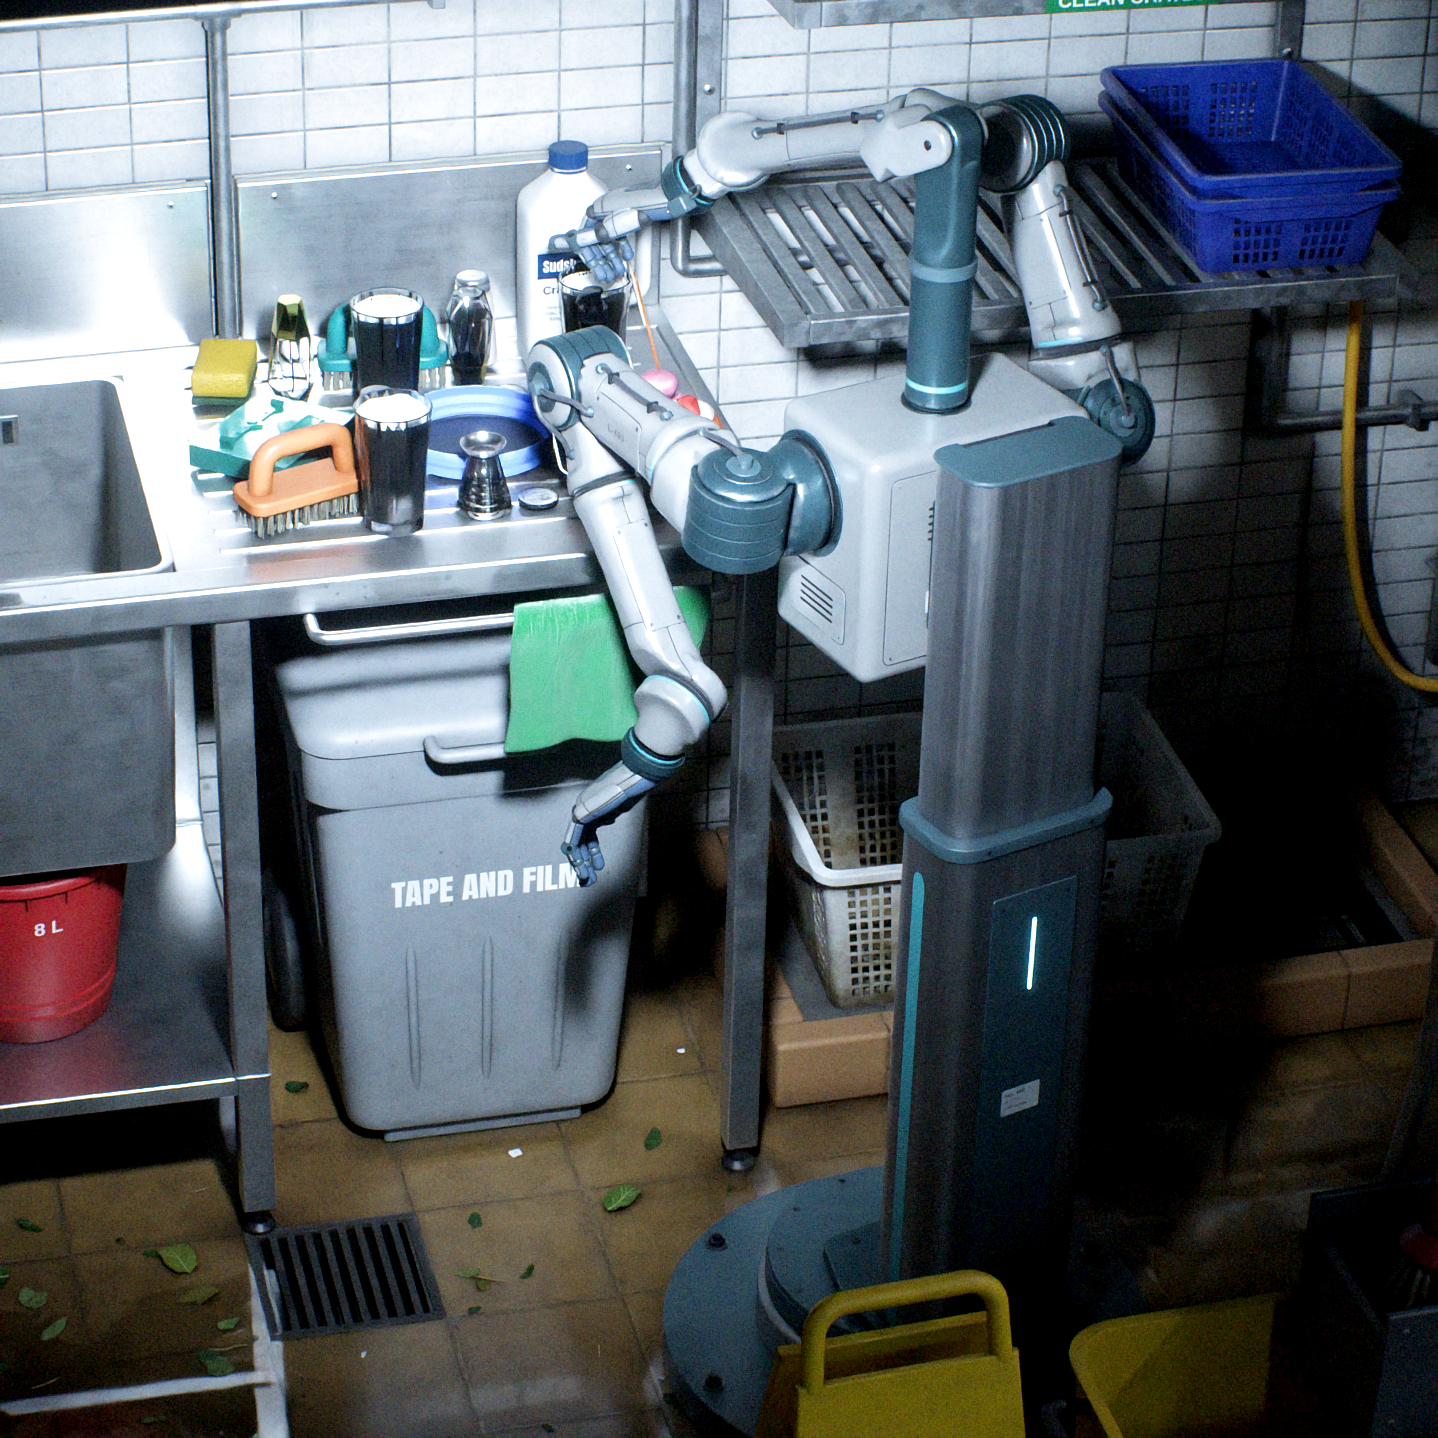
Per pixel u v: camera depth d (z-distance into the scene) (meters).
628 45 4.448
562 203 4.333
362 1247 4.384
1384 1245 3.686
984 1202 3.935
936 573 3.617
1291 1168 4.547
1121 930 4.763
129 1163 4.512
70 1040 4.339
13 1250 4.362
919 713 4.927
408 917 4.357
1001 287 4.301
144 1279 4.324
